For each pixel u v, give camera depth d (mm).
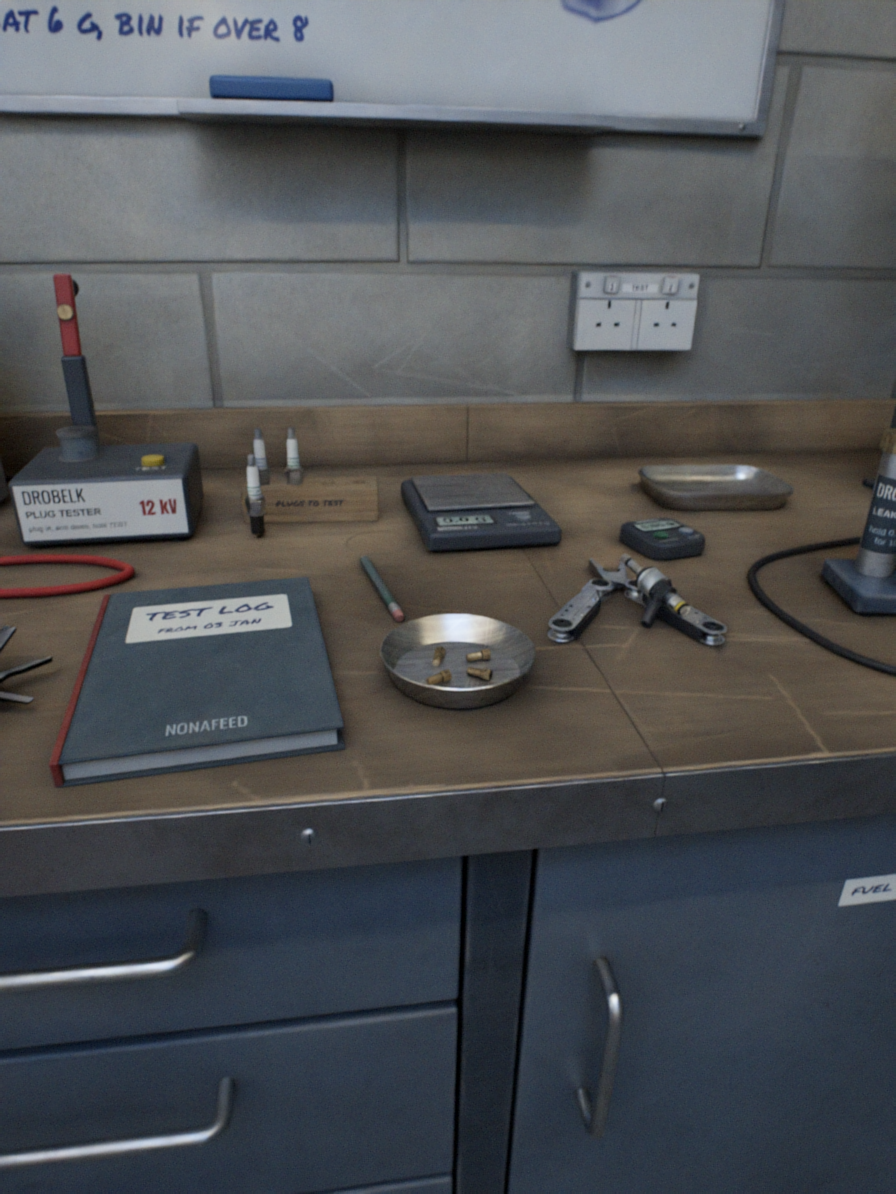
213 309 896
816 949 549
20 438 893
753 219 937
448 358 955
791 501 855
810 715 471
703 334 987
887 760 438
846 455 1041
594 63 831
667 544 685
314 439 942
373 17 786
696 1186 664
